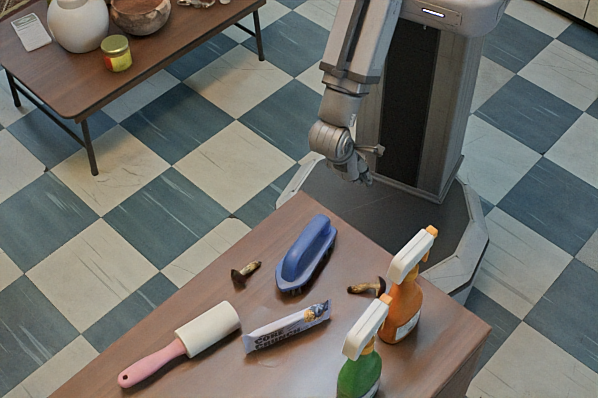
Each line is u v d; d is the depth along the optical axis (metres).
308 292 1.319
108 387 1.202
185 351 1.215
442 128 1.886
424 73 1.787
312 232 1.300
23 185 2.474
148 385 1.204
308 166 2.184
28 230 2.351
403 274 1.100
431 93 1.820
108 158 2.549
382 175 2.127
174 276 2.235
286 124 2.644
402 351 1.241
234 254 1.373
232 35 2.973
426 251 1.125
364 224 2.039
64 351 2.071
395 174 2.097
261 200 2.422
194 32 2.464
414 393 1.191
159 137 2.610
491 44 2.926
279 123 2.648
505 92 2.744
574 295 2.173
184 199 2.428
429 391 1.193
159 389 1.200
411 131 1.947
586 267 2.236
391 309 1.182
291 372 1.219
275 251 1.376
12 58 2.398
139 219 2.376
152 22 2.374
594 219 2.356
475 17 1.332
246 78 2.804
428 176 2.037
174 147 2.578
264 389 1.199
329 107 1.389
